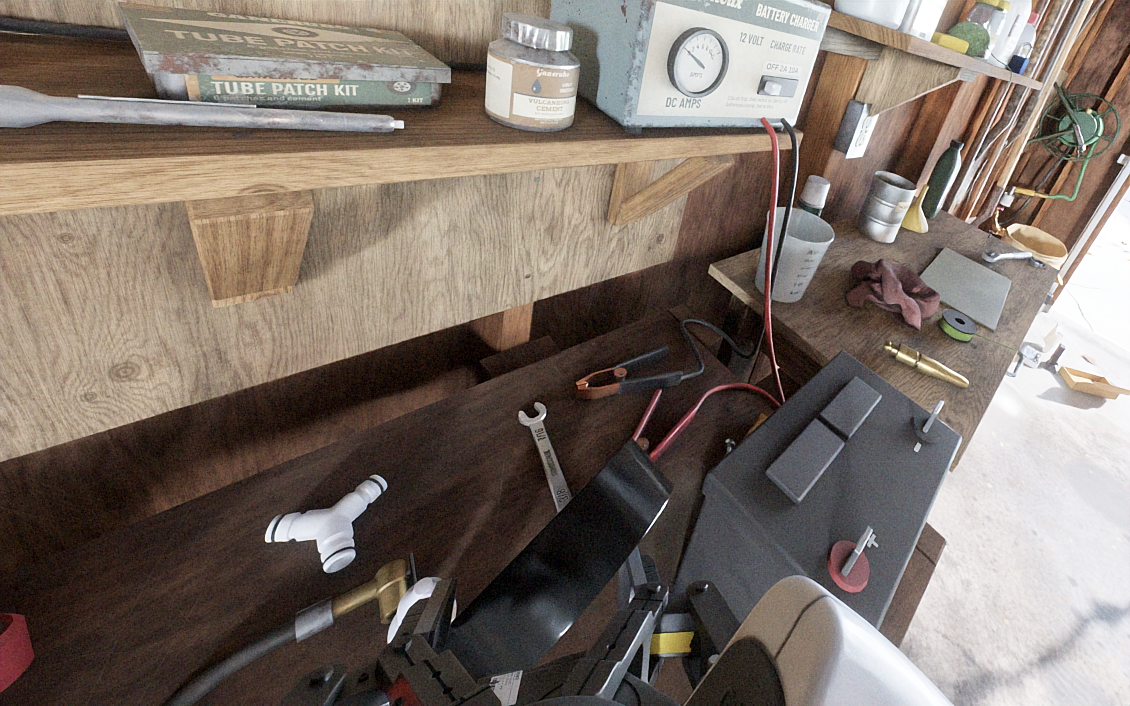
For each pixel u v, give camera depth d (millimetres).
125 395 308
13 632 239
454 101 300
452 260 433
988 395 678
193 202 198
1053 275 1197
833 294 803
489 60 279
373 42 274
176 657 271
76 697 250
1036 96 1730
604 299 761
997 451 1695
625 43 315
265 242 240
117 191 168
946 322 791
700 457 480
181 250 296
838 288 826
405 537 352
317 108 237
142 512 428
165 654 271
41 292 262
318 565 324
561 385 508
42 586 280
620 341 591
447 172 248
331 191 340
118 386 303
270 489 354
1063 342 2585
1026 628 1175
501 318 522
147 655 269
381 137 233
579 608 183
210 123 194
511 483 406
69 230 259
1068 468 1722
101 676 258
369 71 245
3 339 260
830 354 657
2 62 197
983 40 869
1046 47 1555
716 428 517
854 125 884
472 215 427
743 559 302
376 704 141
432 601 175
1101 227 2621
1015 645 1133
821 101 933
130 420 316
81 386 291
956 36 877
